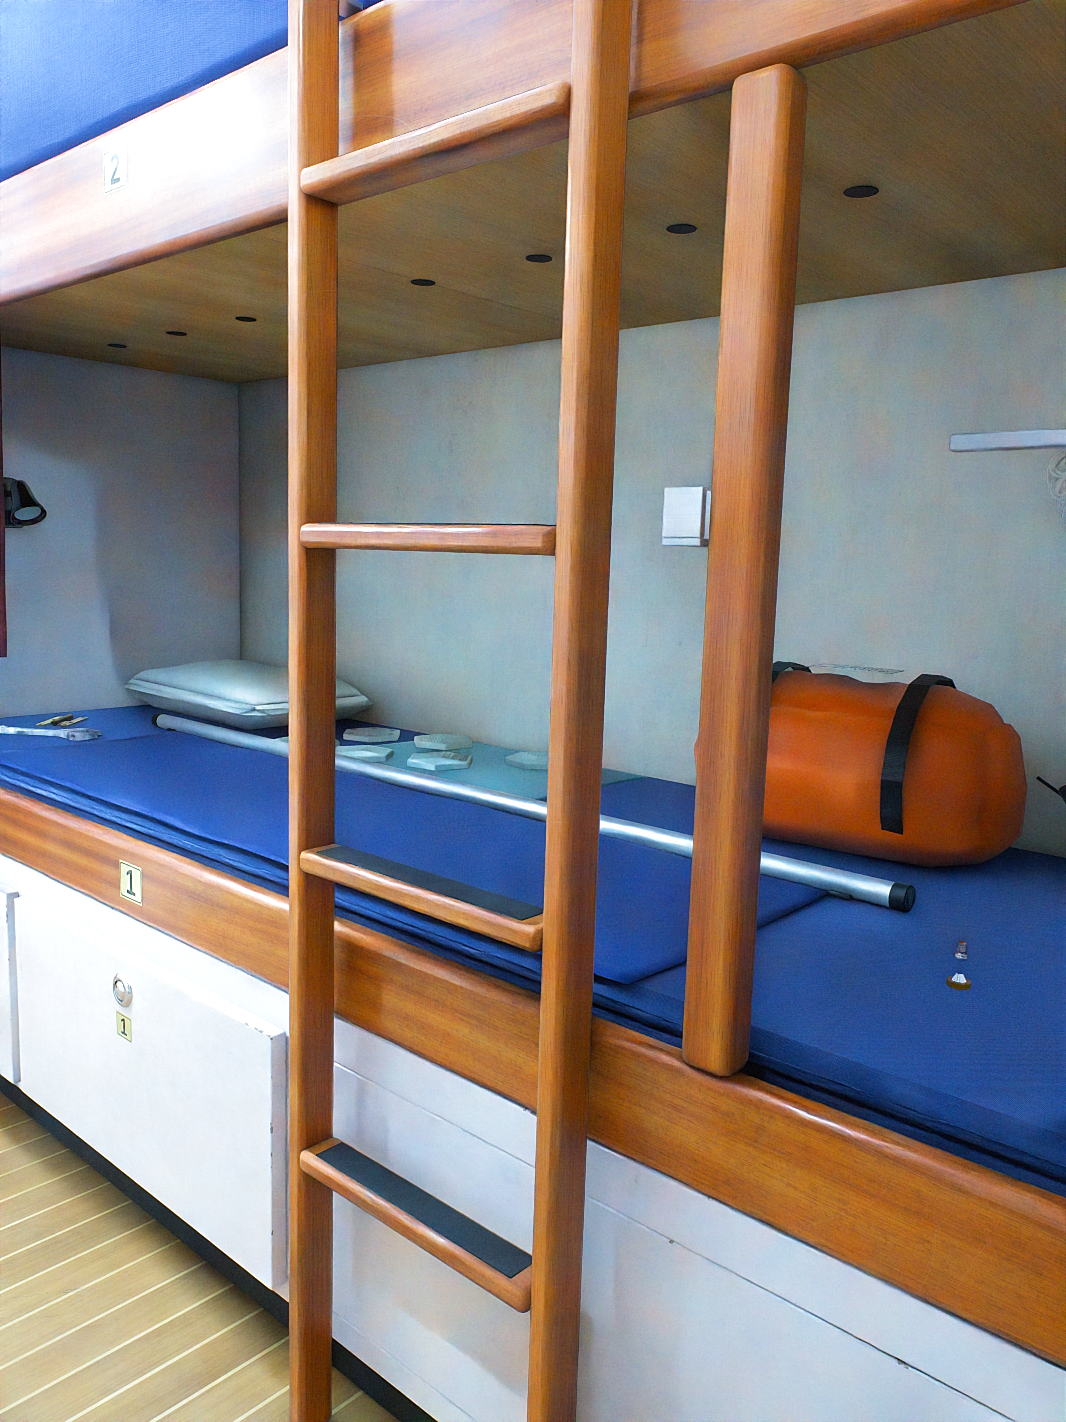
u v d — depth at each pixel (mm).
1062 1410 601
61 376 2053
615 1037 793
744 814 701
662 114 848
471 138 743
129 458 2172
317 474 913
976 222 1089
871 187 993
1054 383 1262
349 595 2152
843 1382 691
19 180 1294
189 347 1922
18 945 1447
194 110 1042
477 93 800
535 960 903
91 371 2095
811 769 1169
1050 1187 628
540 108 698
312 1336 1022
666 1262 779
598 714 750
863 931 987
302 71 860
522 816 1361
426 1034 928
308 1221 1001
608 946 921
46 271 1268
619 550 1701
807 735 1176
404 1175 971
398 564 2048
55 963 1375
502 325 1653
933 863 1150
